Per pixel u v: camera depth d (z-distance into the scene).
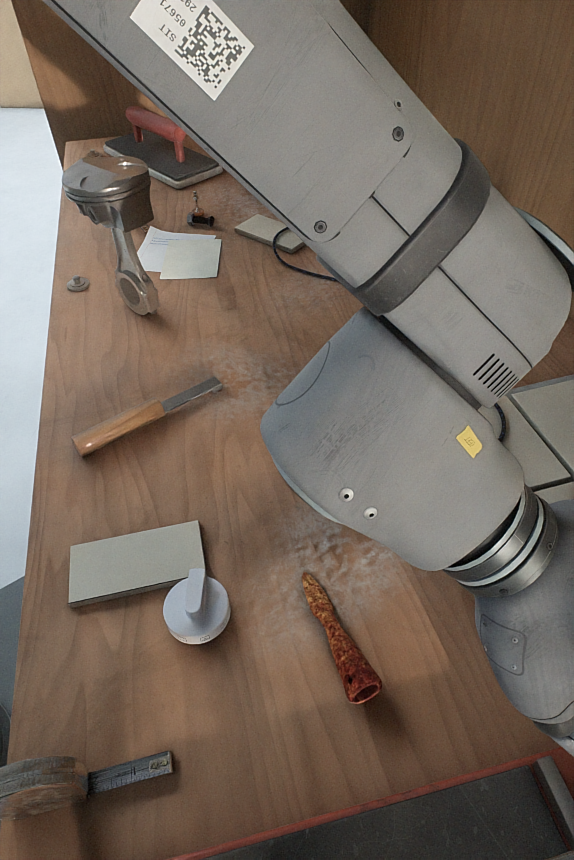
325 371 0.241
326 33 0.162
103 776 0.361
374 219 0.191
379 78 0.174
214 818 0.349
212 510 0.507
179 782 0.363
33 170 2.995
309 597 0.441
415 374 0.223
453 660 0.412
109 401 0.606
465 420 0.230
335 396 0.234
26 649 0.424
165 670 0.412
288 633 0.428
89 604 0.448
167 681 0.406
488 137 0.795
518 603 0.271
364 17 1.118
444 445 0.234
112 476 0.536
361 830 0.329
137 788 0.361
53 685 0.406
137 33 0.151
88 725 0.387
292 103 0.167
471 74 0.807
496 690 0.397
